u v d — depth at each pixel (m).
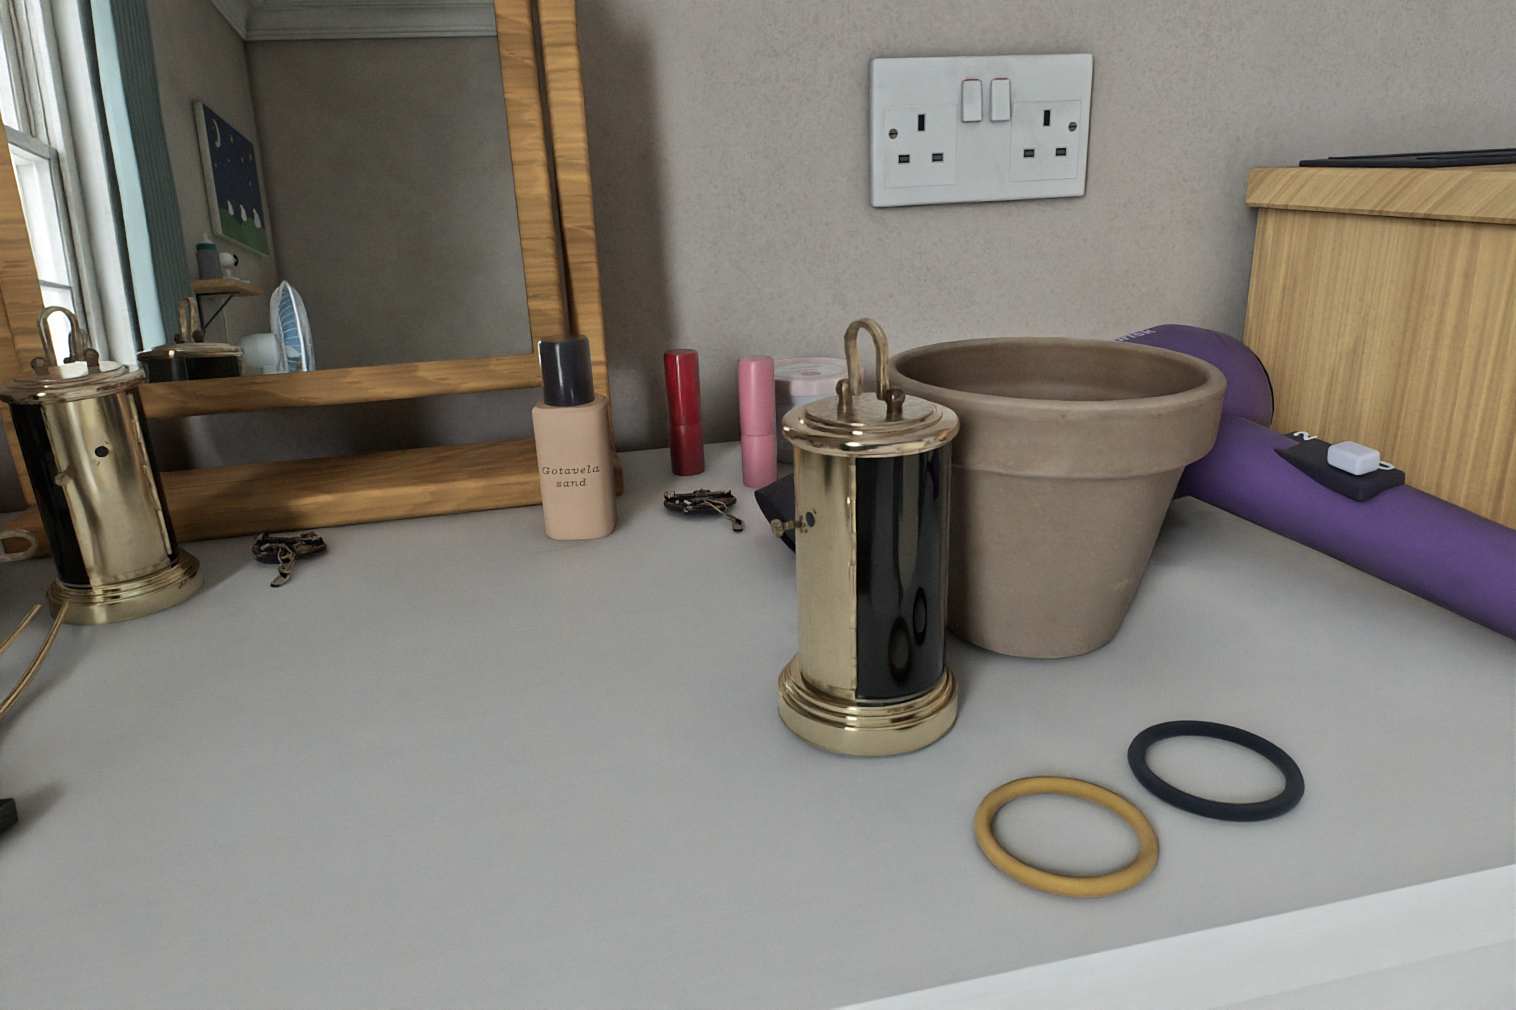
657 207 0.613
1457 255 0.531
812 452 0.290
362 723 0.336
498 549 0.481
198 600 0.438
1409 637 0.364
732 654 0.372
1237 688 0.336
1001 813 0.278
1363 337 0.598
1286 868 0.253
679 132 0.602
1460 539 0.358
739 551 0.467
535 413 0.470
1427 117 0.706
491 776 0.305
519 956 0.236
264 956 0.239
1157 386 0.372
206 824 0.288
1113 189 0.673
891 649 0.301
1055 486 0.316
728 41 0.592
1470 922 0.250
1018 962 0.228
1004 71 0.624
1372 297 0.588
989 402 0.308
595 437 0.474
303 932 0.246
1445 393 0.548
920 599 0.299
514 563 0.464
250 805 0.295
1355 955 0.245
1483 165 0.567
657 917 0.246
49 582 0.464
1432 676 0.338
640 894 0.254
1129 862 0.258
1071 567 0.332
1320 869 0.253
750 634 0.387
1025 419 0.303
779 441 0.588
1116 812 0.275
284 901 0.256
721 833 0.275
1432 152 0.660
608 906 0.250
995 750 0.307
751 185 0.621
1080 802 0.282
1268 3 0.655
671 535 0.489
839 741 0.305
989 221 0.661
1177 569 0.428
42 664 0.386
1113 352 0.386
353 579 0.453
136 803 0.299
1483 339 0.522
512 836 0.277
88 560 0.415
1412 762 0.293
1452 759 0.294
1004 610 0.347
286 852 0.275
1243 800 0.280
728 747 0.314
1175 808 0.278
